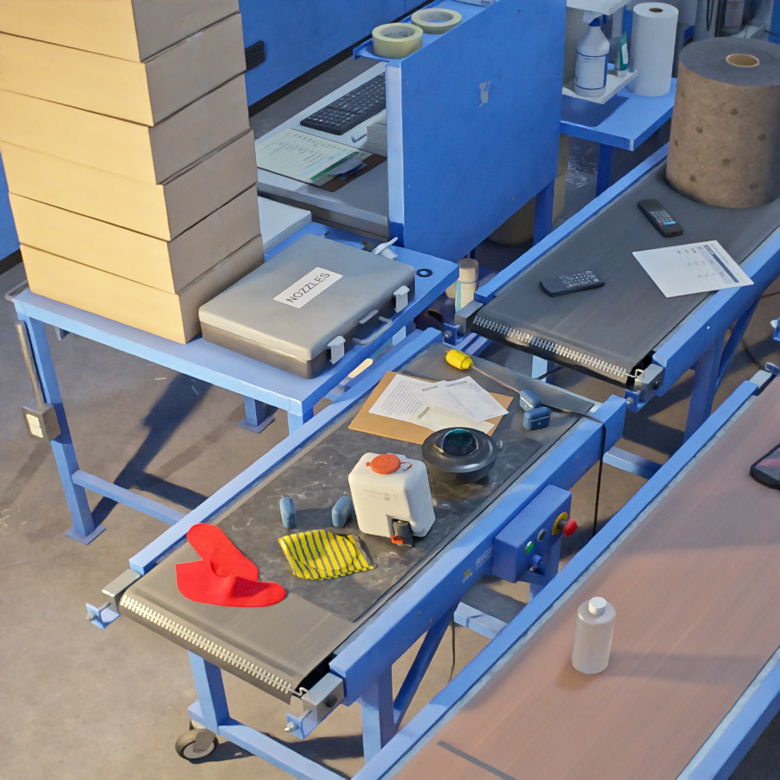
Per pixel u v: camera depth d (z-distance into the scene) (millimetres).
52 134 2897
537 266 3415
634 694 2416
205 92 2829
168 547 2654
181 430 4220
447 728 2367
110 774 3199
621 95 4084
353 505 2739
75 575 3733
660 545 2714
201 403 4324
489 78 3469
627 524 2760
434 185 3435
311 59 5999
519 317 3243
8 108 2924
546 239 3507
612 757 2306
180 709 3358
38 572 3743
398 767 2309
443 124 3354
